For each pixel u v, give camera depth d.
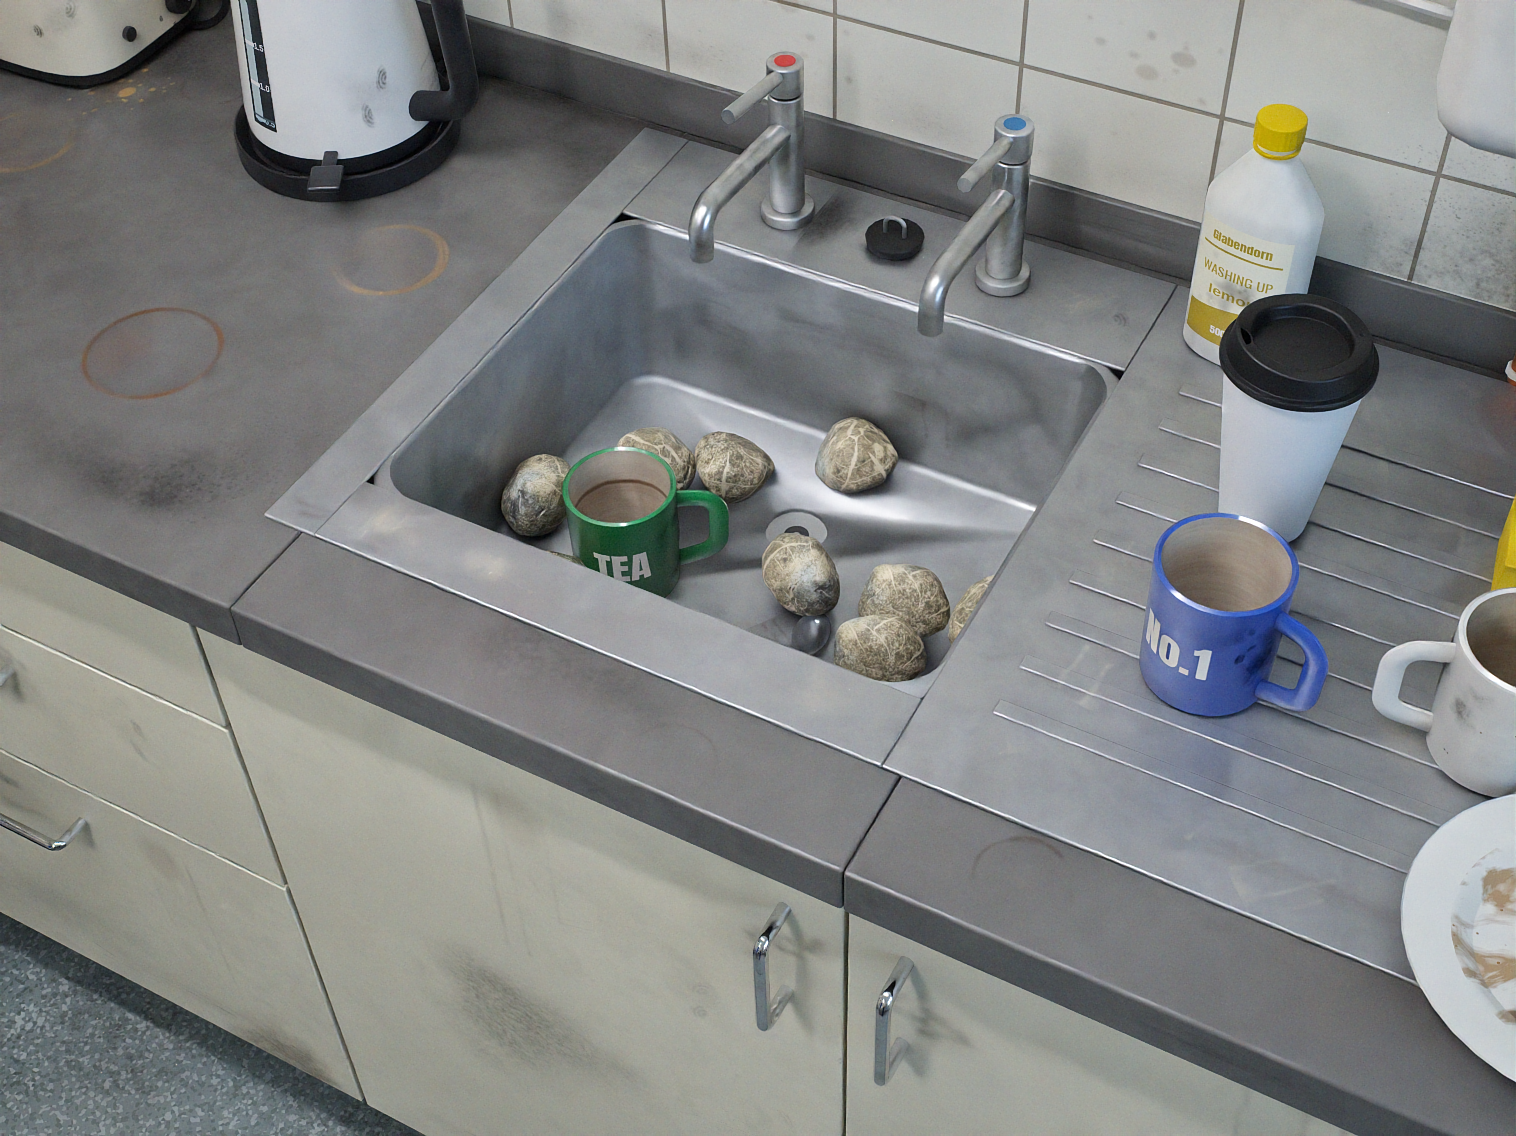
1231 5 1.287
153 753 1.517
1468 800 1.115
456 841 1.359
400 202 1.539
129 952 1.872
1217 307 1.342
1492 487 1.283
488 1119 1.698
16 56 1.652
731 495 1.491
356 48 1.472
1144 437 1.327
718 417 1.588
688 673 1.194
